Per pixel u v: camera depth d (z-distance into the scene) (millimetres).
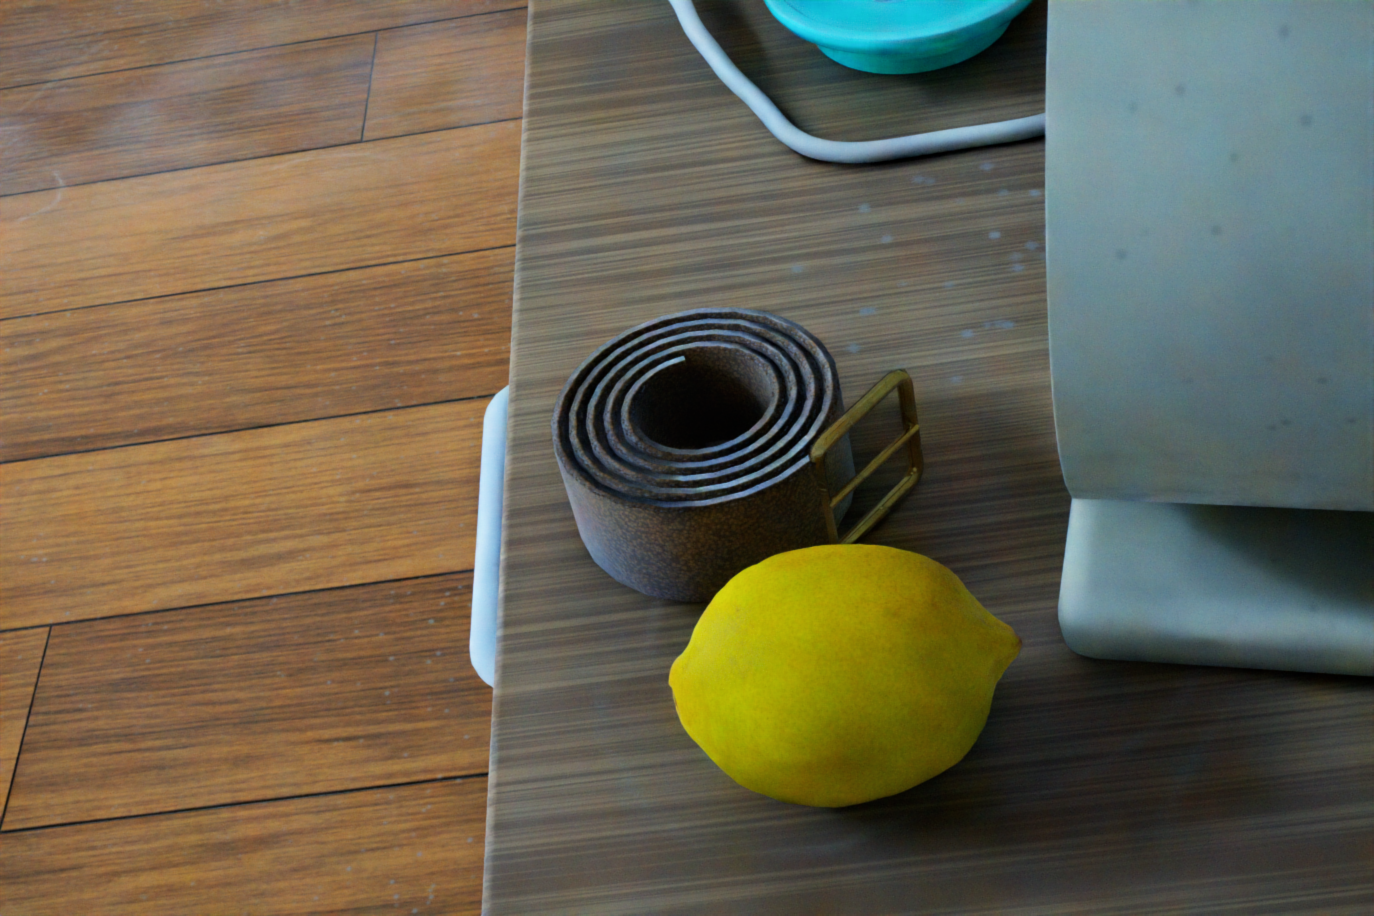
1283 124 331
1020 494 498
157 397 1847
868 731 409
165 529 1724
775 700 410
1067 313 357
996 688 458
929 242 569
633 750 463
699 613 488
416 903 1420
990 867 426
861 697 408
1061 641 465
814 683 408
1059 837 429
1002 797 438
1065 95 338
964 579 482
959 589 425
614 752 463
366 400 1798
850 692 408
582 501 482
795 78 634
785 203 592
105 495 1766
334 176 2042
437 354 1826
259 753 1536
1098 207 344
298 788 1507
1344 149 330
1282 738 437
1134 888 417
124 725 1578
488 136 2047
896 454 514
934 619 413
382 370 1822
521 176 623
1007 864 426
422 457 1735
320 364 1842
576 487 480
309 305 1904
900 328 547
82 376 1885
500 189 1982
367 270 1927
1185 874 418
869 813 441
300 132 2106
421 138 2064
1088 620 447
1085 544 458
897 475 509
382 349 1843
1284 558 445
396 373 1816
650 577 484
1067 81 338
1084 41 336
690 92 638
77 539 1733
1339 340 348
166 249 2002
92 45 2294
